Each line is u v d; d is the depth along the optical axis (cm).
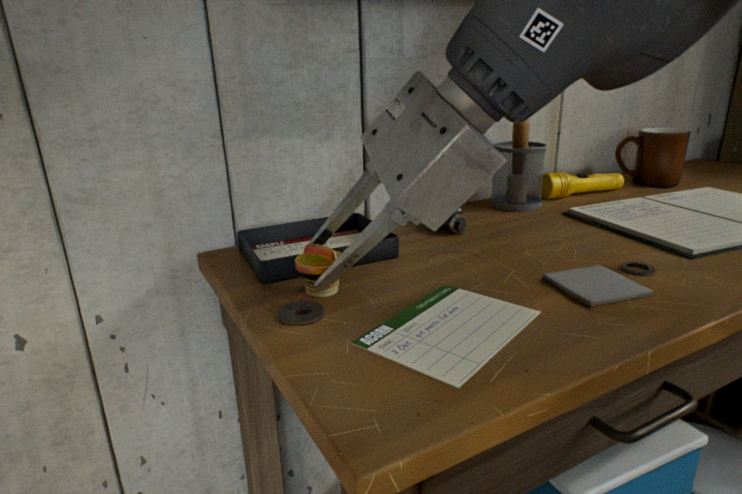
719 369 53.3
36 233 57.2
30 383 61.4
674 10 37.7
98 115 56.9
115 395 66.7
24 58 52.4
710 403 134.9
